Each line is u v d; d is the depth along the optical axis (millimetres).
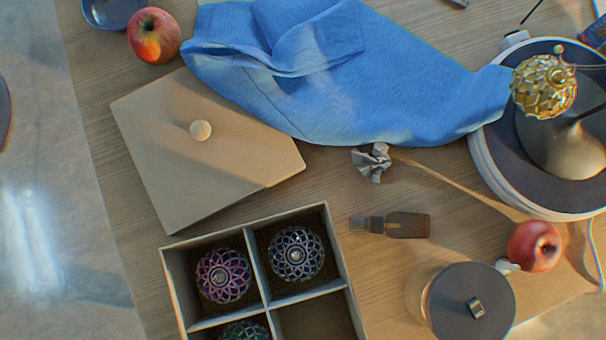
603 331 1263
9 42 1420
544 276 553
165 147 551
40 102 1383
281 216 462
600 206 524
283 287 548
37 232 1313
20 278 1289
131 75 598
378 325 544
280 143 552
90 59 602
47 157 1352
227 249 511
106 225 1318
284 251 493
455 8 616
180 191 541
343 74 586
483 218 566
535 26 612
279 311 543
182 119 557
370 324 544
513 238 529
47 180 1340
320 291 458
